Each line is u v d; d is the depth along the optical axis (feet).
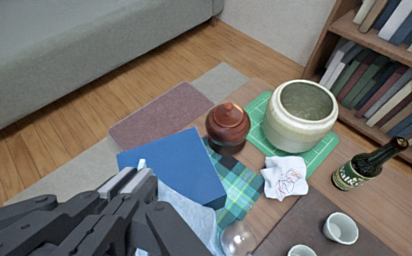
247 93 2.607
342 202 1.870
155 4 3.868
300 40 4.302
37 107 3.583
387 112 3.101
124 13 3.617
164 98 3.869
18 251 0.213
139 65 4.761
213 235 1.640
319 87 1.893
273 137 1.979
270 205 1.873
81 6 3.669
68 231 0.279
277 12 4.321
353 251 1.620
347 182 1.775
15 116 3.421
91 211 0.323
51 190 3.208
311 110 2.170
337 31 2.839
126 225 0.288
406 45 2.591
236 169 2.063
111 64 4.000
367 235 1.677
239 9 4.998
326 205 1.810
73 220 0.287
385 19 2.647
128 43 3.970
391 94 3.038
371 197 1.886
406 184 1.940
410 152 3.161
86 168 3.390
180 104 3.780
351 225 1.584
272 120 1.858
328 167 2.052
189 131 1.851
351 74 3.232
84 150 3.602
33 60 3.118
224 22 5.609
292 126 1.724
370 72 3.036
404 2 2.342
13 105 3.302
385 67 3.201
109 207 0.309
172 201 0.637
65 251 0.206
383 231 1.735
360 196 1.893
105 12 3.536
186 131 1.852
